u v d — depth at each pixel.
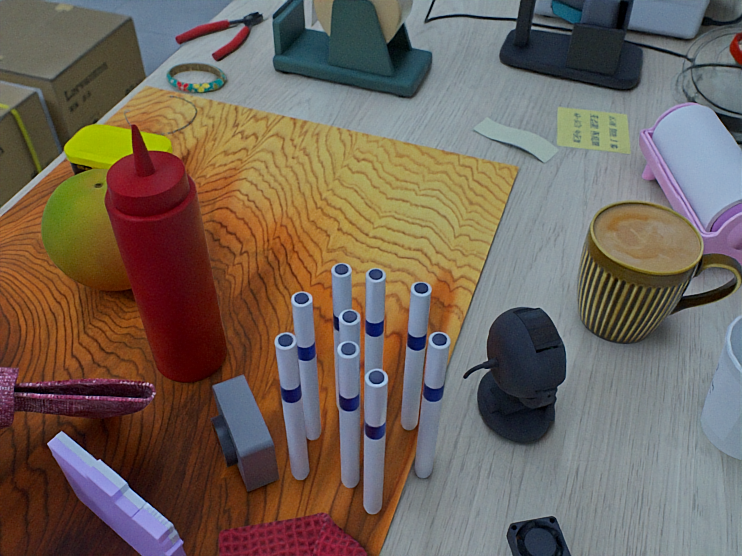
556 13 0.836
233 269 0.622
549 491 0.480
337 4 0.772
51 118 1.958
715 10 0.981
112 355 0.555
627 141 0.763
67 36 2.024
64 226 0.538
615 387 0.540
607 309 0.540
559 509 0.471
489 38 0.921
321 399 0.528
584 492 0.480
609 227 0.536
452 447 0.503
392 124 0.783
